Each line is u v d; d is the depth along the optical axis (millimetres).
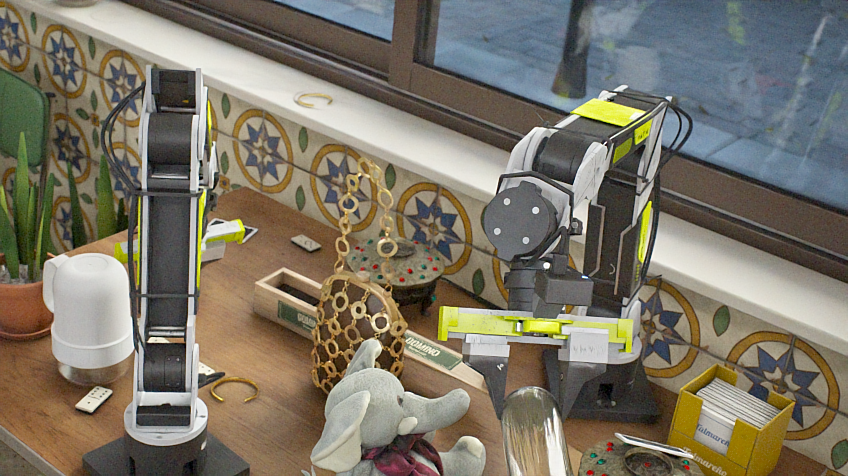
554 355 1595
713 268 1529
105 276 1398
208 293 1688
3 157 2636
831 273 1539
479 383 1463
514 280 1057
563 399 1065
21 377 1460
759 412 1393
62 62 2358
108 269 1410
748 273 1525
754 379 1529
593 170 1056
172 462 1262
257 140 2035
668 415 1517
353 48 2043
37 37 2389
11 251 1498
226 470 1311
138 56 2184
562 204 1030
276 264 1785
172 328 1288
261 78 2024
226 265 1767
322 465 1176
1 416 1386
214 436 1364
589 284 969
